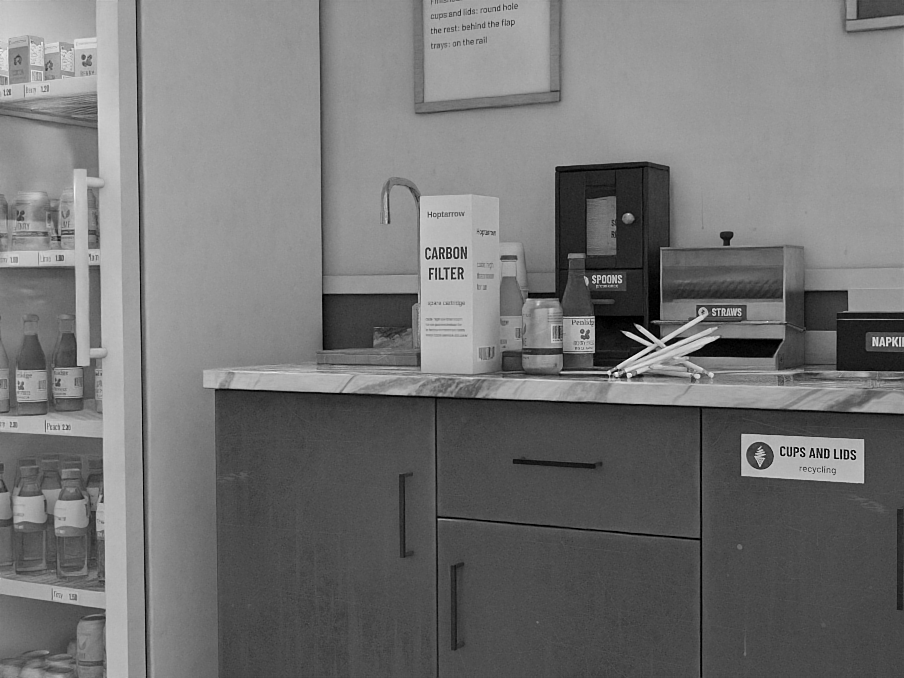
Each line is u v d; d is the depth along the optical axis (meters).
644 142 2.549
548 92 2.629
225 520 2.358
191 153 2.516
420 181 2.789
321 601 2.264
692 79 2.499
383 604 2.205
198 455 2.543
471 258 2.156
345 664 2.245
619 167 2.426
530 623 2.075
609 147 2.584
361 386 2.187
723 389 1.893
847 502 1.835
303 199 2.833
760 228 2.446
